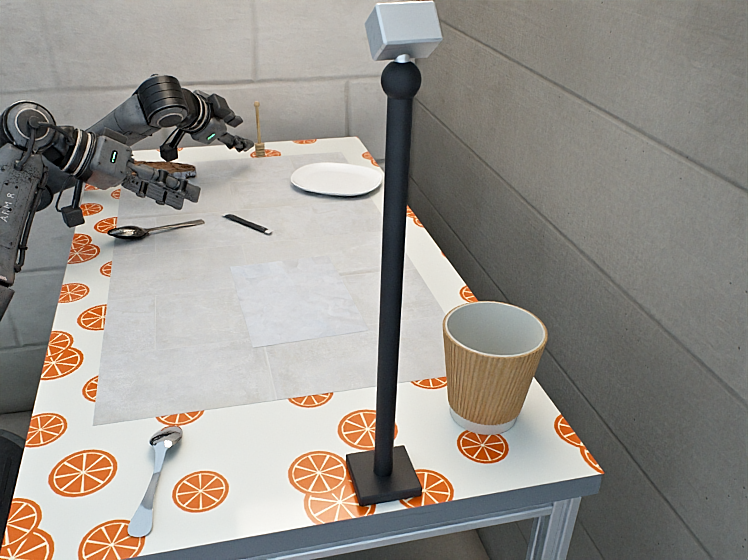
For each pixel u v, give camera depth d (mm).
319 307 938
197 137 1212
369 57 1545
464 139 1331
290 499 653
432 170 1532
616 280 882
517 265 1160
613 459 933
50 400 769
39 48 1390
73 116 1469
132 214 1182
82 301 945
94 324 898
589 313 954
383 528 653
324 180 1309
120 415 749
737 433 701
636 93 803
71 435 723
